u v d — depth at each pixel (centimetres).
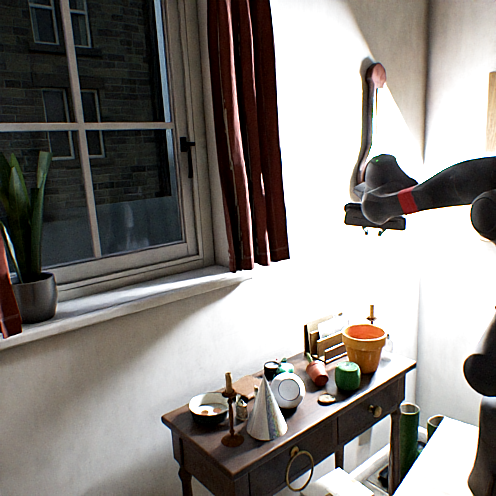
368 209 126.4
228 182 131.9
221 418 124.0
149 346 128.5
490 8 175.2
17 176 101.0
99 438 122.6
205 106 145.6
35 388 109.8
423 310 221.6
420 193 110.7
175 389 136.4
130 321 123.6
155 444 134.6
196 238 152.8
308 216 163.3
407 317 217.9
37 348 108.7
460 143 193.3
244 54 125.0
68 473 118.3
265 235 138.0
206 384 143.9
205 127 147.7
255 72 131.6
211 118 144.4
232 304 146.1
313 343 159.3
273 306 158.3
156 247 144.8
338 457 182.9
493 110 178.3
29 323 109.0
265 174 138.1
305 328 160.1
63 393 114.4
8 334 95.5
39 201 102.7
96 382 119.7
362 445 208.2
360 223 149.7
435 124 200.1
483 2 176.7
